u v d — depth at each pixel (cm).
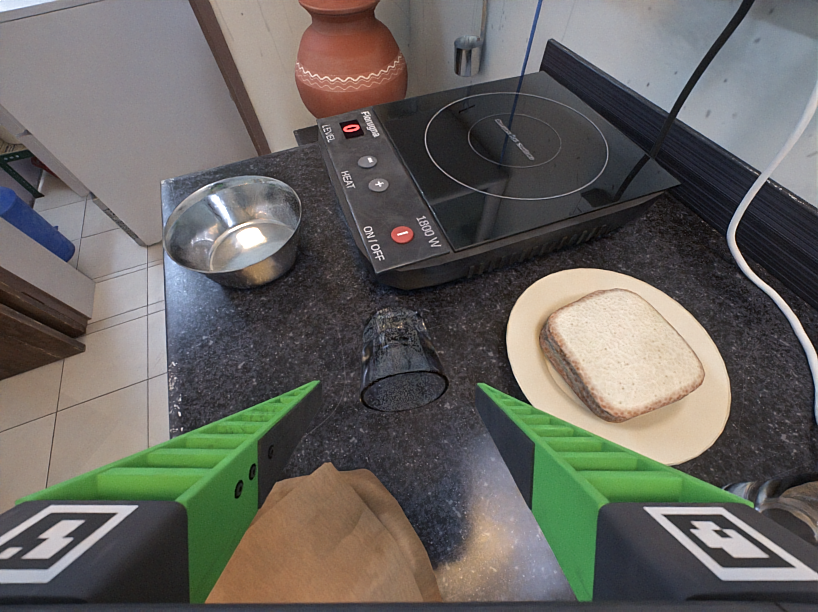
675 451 25.3
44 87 100.9
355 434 28.1
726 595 5.2
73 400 116.9
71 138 112.2
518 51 60.3
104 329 131.8
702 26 35.2
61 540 6.0
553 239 33.7
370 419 28.7
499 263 33.8
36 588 5.0
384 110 43.3
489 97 44.6
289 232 40.3
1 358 113.2
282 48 87.7
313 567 21.6
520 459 11.9
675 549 6.1
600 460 9.8
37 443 109.5
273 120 100.7
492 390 17.6
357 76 66.9
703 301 34.5
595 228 34.7
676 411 27.4
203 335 33.3
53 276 123.4
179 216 35.3
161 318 134.1
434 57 88.4
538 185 35.1
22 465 106.1
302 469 26.7
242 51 84.9
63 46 97.8
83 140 114.3
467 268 32.5
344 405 29.4
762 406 28.8
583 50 48.6
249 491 10.1
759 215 35.3
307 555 21.5
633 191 34.4
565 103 43.5
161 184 45.7
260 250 38.8
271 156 48.7
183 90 121.7
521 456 11.8
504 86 46.1
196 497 7.5
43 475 104.5
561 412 27.1
